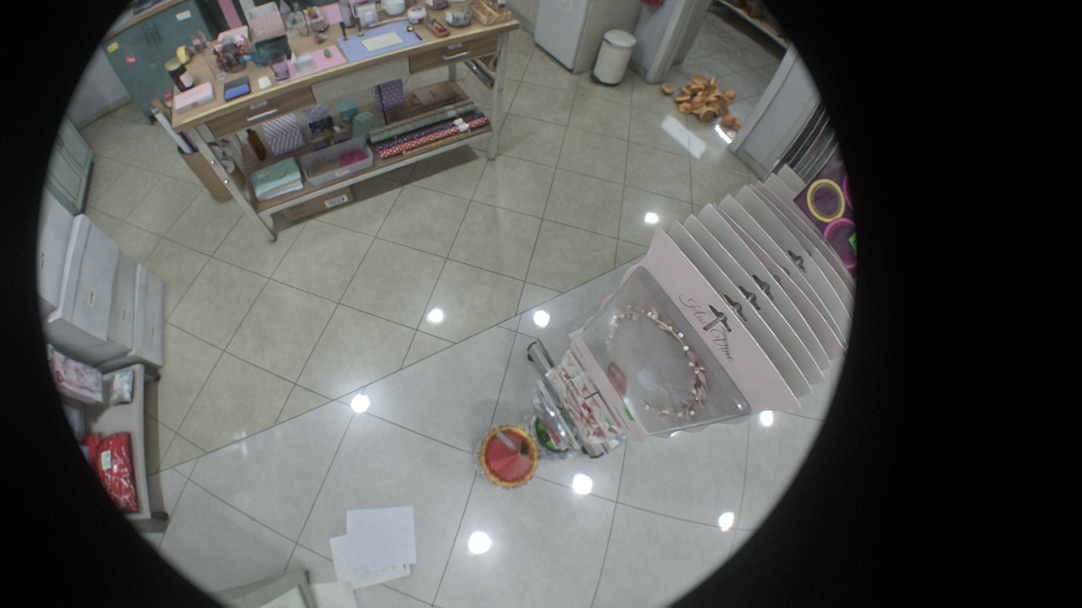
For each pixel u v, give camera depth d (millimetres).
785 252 325
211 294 1917
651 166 2327
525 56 3044
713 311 319
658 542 1273
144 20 2118
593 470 1438
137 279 1724
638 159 2362
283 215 2188
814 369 247
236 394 1636
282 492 1419
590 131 2513
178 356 1733
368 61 1456
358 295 1893
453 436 1531
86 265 1343
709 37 3321
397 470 1465
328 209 2202
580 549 1286
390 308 1849
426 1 1686
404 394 1628
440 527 1350
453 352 1722
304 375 1681
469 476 1447
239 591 982
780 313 292
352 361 1712
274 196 1926
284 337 1781
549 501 1386
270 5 1628
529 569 1259
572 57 2771
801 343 256
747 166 2326
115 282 1548
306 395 1633
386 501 1403
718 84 2854
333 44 1542
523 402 1596
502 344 1736
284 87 1385
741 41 3334
